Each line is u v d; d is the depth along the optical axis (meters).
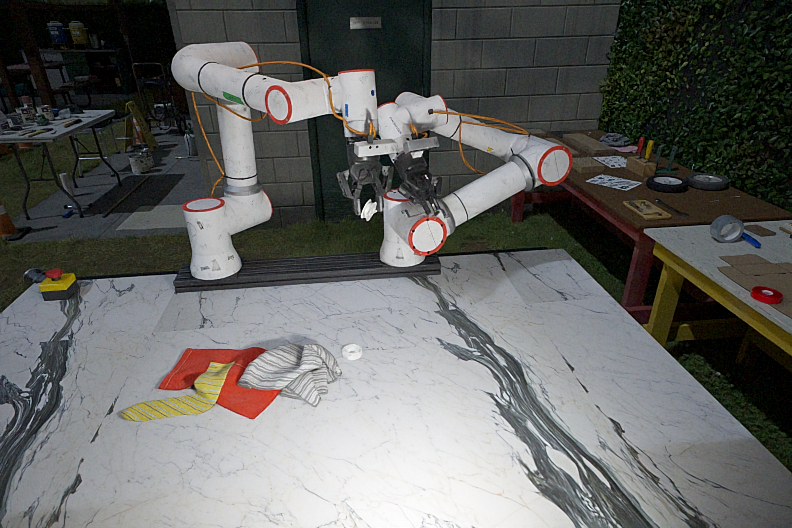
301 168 3.972
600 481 0.898
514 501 0.863
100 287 1.555
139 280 1.592
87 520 0.846
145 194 5.018
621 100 3.778
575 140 3.590
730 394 2.333
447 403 1.076
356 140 1.111
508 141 1.536
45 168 5.850
